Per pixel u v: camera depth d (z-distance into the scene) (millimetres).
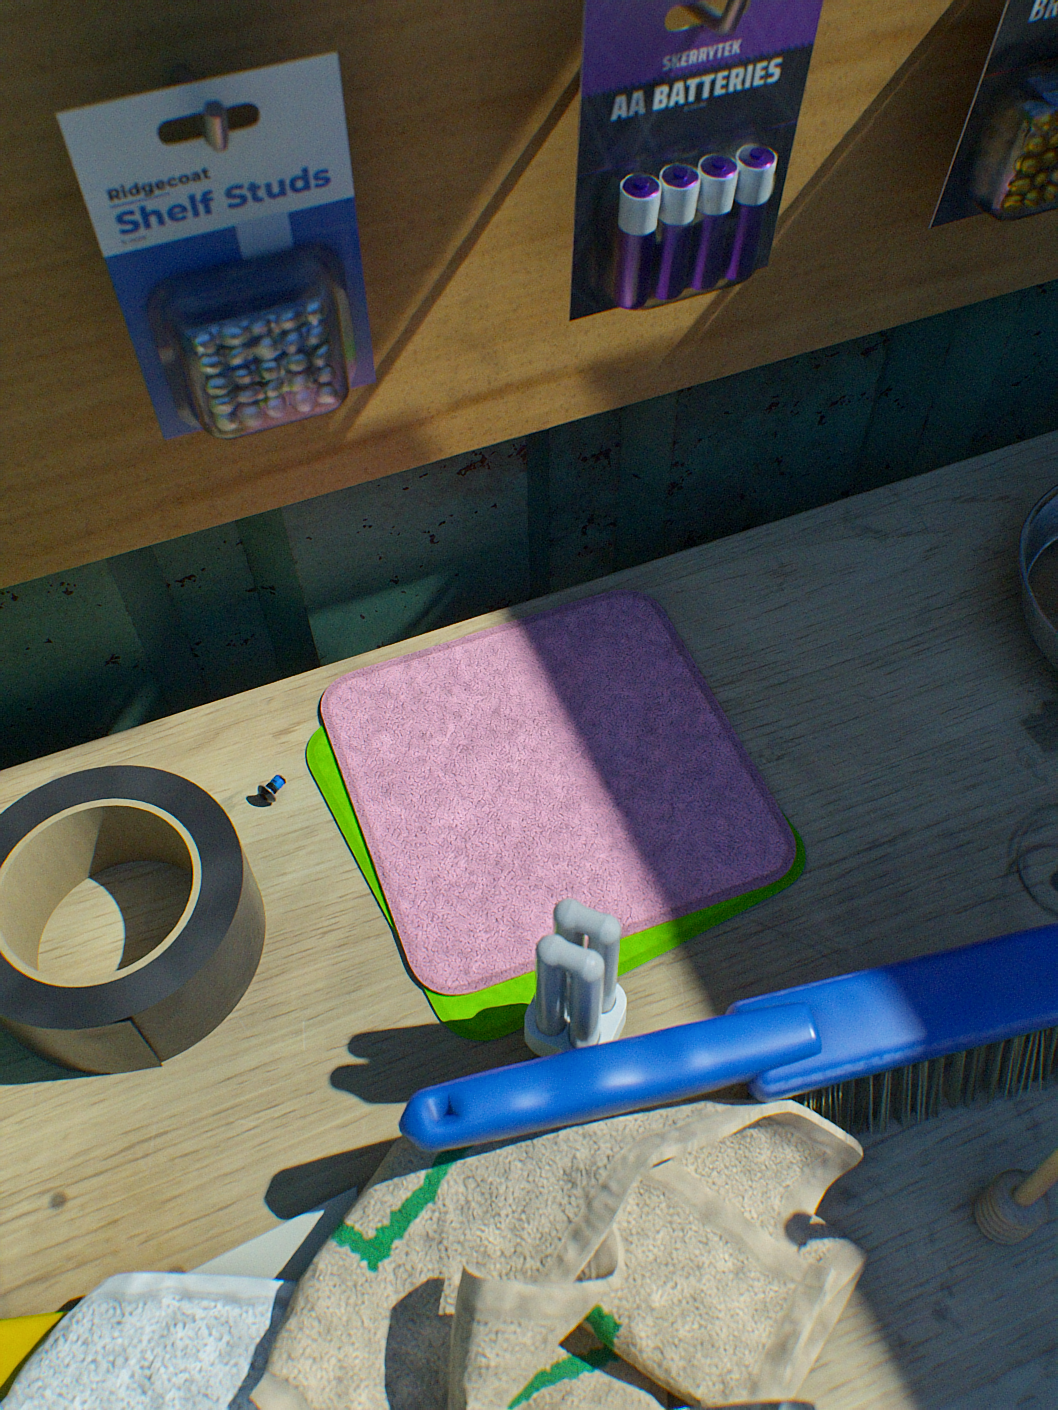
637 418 648
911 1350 448
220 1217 477
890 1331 451
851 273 574
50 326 443
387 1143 492
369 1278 435
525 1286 398
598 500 695
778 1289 443
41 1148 492
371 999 526
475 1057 511
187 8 382
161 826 531
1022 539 614
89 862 553
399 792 580
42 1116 500
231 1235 473
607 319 539
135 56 386
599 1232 425
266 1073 508
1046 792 579
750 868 555
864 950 535
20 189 404
